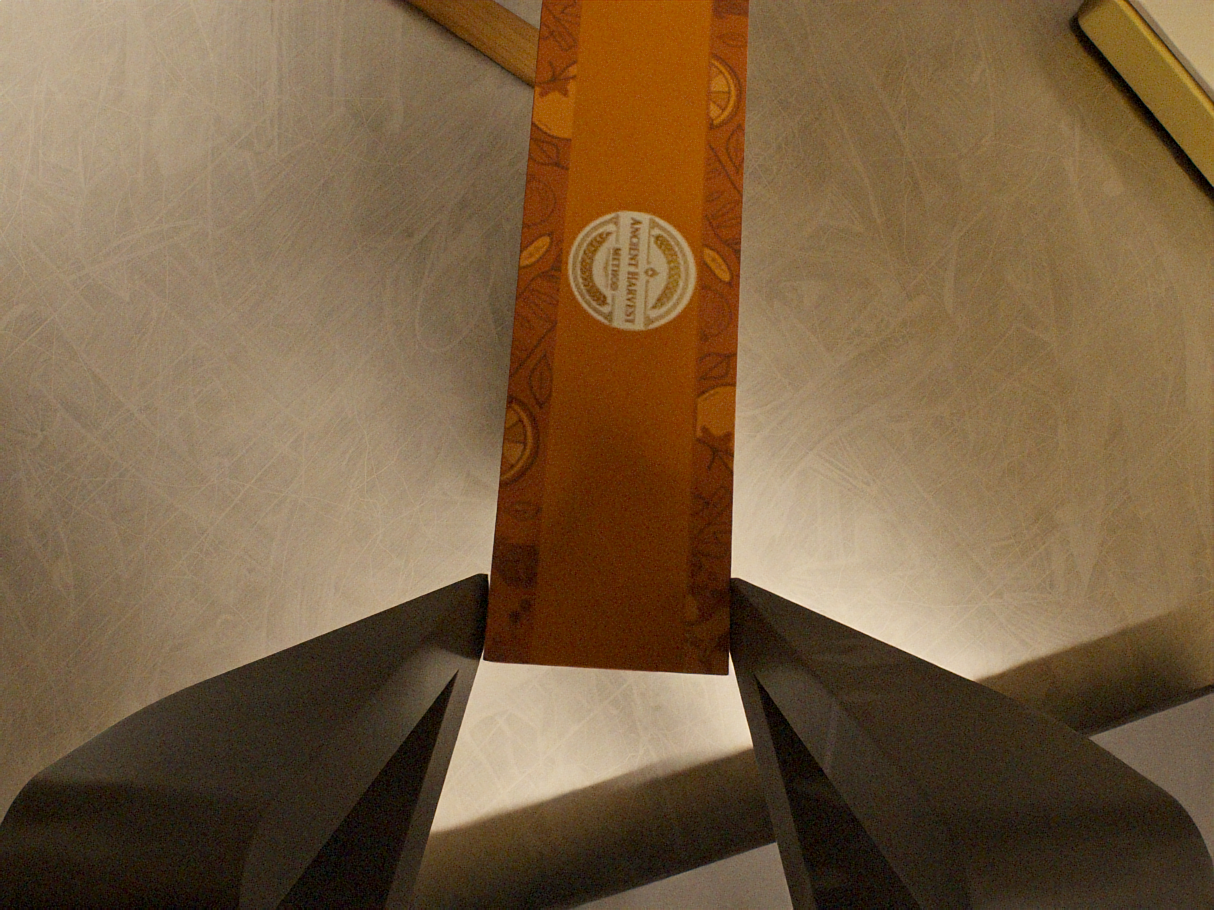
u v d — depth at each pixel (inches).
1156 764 12.24
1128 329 13.87
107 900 2.59
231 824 2.68
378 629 4.41
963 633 13.67
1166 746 12.25
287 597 13.41
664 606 5.49
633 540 5.56
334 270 13.56
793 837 4.35
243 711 3.38
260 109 13.60
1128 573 13.76
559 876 13.40
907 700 3.65
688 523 5.62
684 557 5.57
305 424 13.48
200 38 13.60
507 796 13.41
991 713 3.51
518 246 13.65
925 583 13.67
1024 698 13.66
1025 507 13.75
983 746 3.23
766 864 12.06
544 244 5.94
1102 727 12.30
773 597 5.14
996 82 13.92
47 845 2.63
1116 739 12.24
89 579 13.33
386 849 4.19
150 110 13.55
